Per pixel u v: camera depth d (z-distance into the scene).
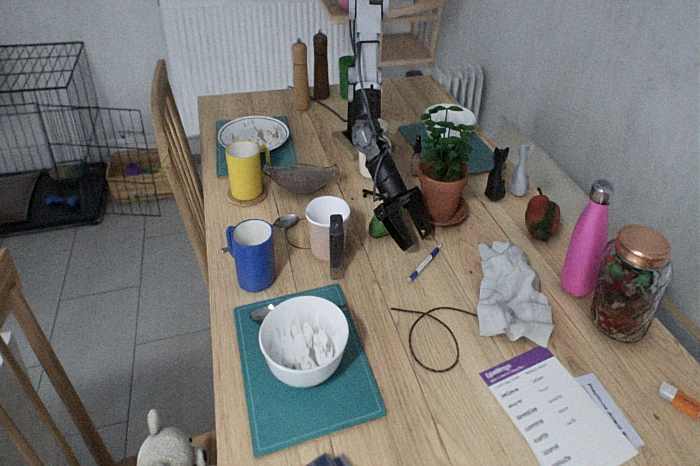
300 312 0.926
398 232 1.108
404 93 1.789
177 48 2.649
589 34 1.754
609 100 1.699
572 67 1.852
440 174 1.190
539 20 2.005
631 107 1.614
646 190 1.594
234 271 1.083
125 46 2.694
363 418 0.825
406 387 0.879
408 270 1.101
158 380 1.866
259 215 1.232
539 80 2.044
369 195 1.312
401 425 0.826
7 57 2.571
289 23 2.749
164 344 1.988
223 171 1.360
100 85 2.744
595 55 1.738
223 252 1.127
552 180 1.818
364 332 0.967
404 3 3.013
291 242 1.160
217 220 1.212
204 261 1.387
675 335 1.341
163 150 1.195
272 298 1.017
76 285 2.210
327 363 0.812
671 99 1.472
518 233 1.212
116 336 2.012
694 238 1.452
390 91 1.798
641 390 0.894
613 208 1.735
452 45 2.734
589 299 1.055
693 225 1.450
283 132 1.498
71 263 2.311
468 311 1.017
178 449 0.872
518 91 2.190
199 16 2.615
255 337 0.942
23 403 0.946
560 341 0.969
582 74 1.807
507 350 0.948
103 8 2.590
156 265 2.319
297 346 0.919
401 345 0.947
